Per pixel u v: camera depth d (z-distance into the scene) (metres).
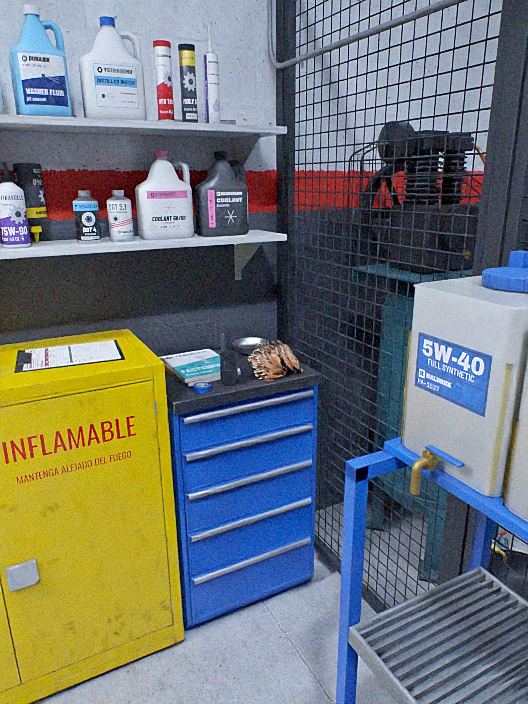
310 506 2.110
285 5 1.921
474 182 2.671
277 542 2.082
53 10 1.650
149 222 1.788
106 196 1.871
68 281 1.888
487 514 0.904
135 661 1.914
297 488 2.054
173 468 1.809
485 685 1.050
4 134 1.678
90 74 1.577
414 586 2.255
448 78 2.423
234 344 2.166
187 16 1.836
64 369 1.577
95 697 1.781
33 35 1.506
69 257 1.868
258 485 1.960
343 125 2.235
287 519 2.074
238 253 2.151
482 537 1.350
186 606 1.955
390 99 2.309
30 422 1.488
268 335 2.343
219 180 1.858
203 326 2.183
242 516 1.966
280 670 1.874
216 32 1.895
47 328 1.898
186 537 1.875
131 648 1.864
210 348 2.226
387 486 2.359
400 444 1.113
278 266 2.247
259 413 1.873
